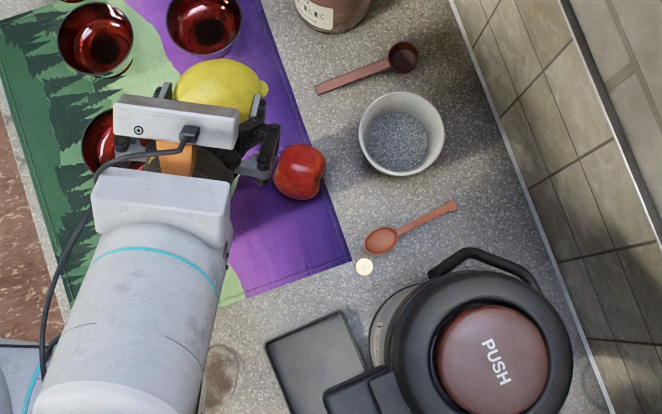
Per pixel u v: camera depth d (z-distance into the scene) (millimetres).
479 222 978
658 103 615
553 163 859
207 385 945
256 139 704
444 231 976
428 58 1010
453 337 582
